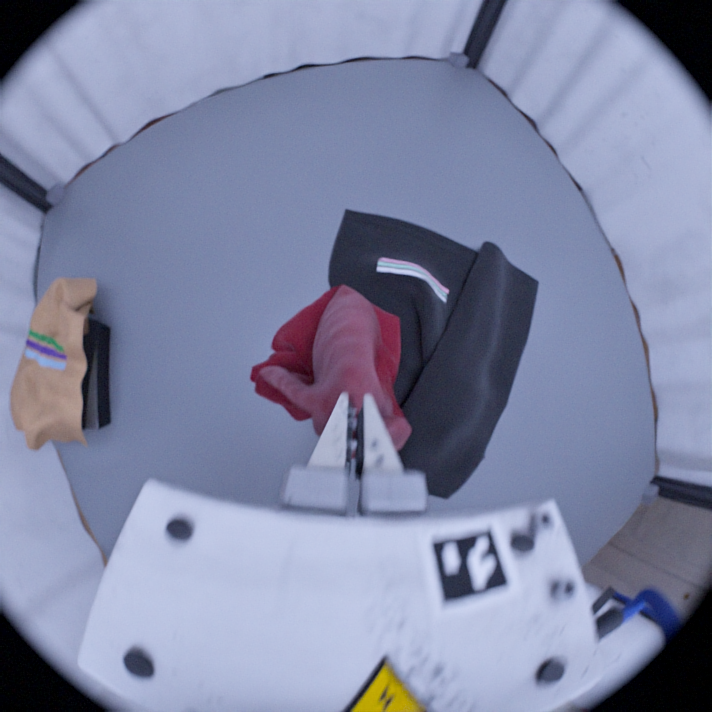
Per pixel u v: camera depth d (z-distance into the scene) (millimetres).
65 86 157
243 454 333
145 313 346
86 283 273
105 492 308
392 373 325
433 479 330
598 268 397
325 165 385
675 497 256
